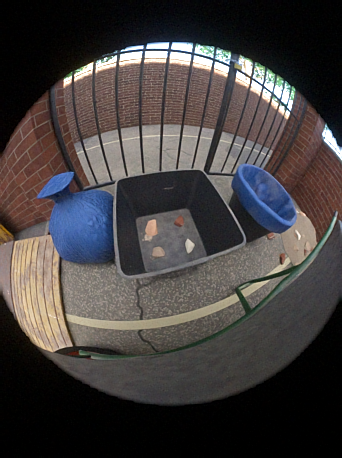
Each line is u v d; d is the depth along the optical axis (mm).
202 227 607
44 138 174
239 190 434
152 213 682
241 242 354
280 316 79
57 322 234
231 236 414
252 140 2490
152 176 495
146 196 574
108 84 708
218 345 115
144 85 1004
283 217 458
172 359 103
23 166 154
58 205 298
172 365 76
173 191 598
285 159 673
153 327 387
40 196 201
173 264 553
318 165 431
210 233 545
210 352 96
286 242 641
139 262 486
